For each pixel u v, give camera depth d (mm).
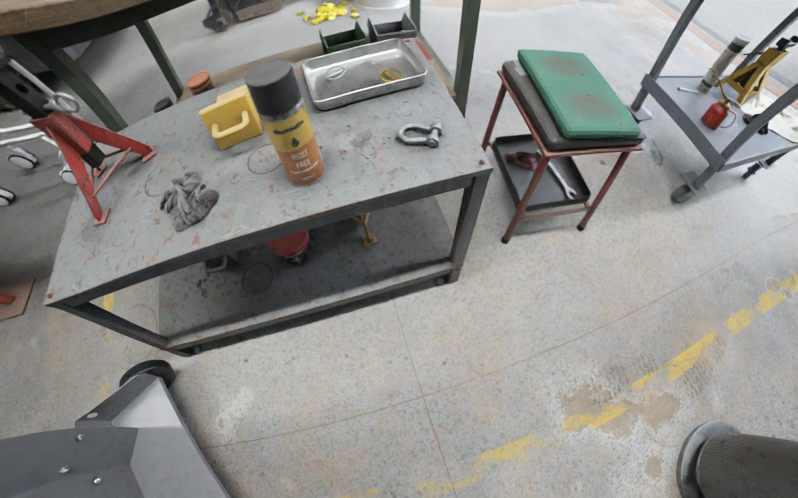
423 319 951
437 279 1003
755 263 1011
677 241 1061
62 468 463
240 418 817
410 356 903
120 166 573
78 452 493
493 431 808
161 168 559
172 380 822
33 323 913
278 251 808
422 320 950
